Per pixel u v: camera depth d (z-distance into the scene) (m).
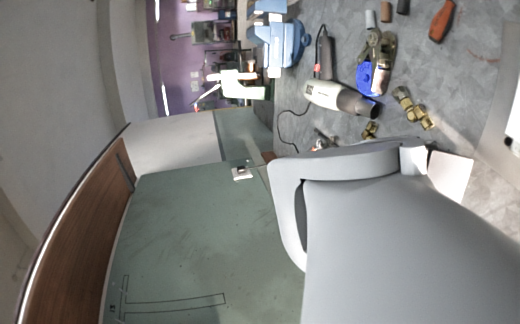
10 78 0.579
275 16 0.497
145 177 0.844
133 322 0.313
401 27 0.219
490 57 0.100
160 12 4.670
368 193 0.054
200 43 5.424
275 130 0.960
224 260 0.506
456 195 0.187
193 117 1.715
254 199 0.732
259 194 0.758
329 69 0.412
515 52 0.052
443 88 0.189
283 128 0.851
